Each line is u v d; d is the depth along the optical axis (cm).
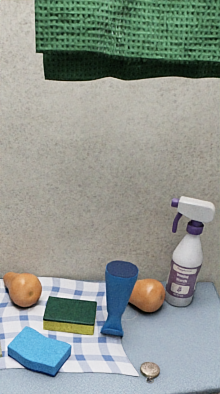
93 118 85.5
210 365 88.5
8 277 100.5
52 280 106.3
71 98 83.2
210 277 108.8
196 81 82.0
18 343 86.5
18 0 73.8
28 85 81.7
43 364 83.2
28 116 85.0
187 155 90.3
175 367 87.7
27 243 101.9
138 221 99.1
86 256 104.4
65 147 88.8
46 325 92.9
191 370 87.3
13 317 96.3
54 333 93.2
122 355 89.0
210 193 95.4
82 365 86.8
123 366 86.9
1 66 79.7
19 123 85.8
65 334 93.1
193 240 92.5
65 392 82.1
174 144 88.9
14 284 95.0
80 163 90.8
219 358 90.0
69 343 91.2
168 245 103.0
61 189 94.1
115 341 92.0
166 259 105.4
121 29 53.1
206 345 92.6
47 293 102.8
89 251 103.5
